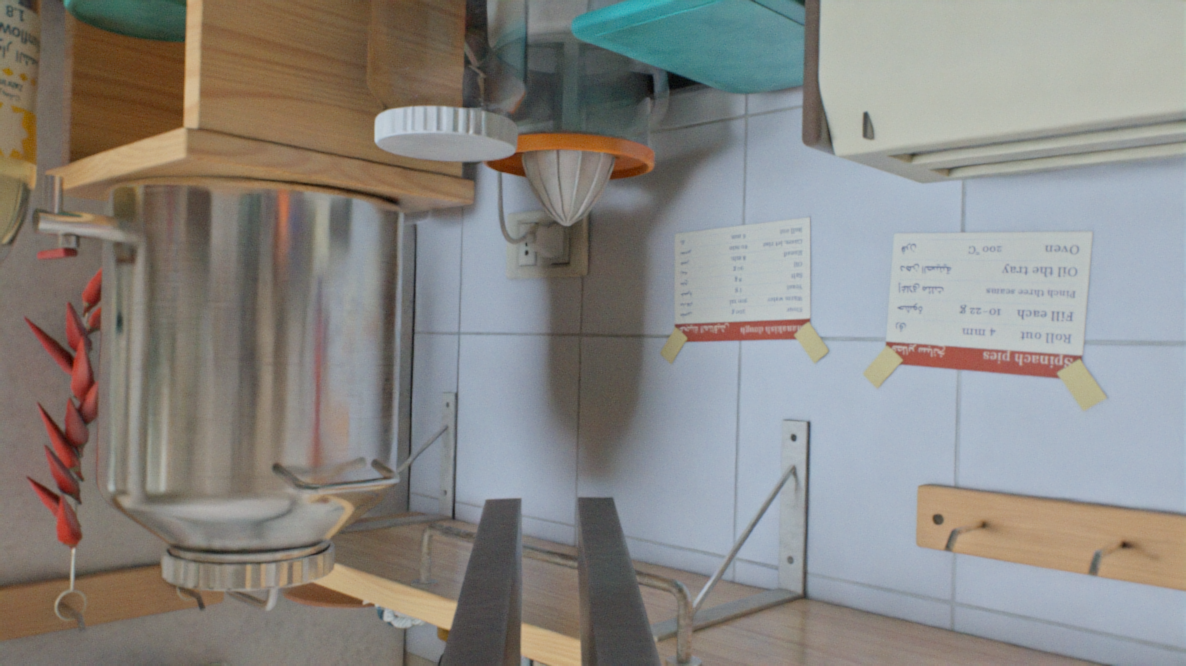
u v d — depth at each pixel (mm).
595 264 1018
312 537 749
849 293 815
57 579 929
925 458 767
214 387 681
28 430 917
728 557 774
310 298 703
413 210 834
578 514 119
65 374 939
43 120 921
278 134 670
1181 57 467
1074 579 689
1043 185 710
